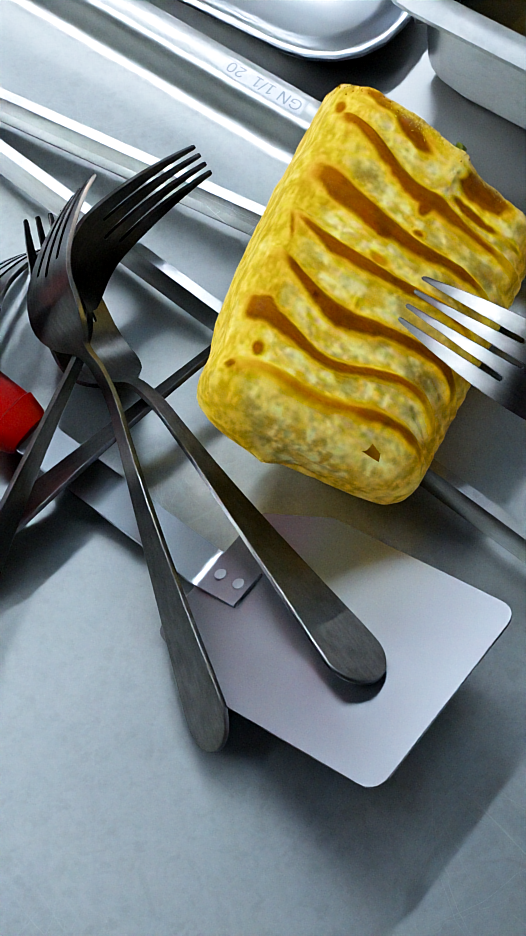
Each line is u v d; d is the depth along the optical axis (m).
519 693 0.642
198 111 0.747
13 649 0.649
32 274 0.671
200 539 0.661
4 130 0.743
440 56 0.729
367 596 0.634
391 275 0.630
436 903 0.610
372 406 0.621
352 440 0.620
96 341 0.687
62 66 0.757
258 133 0.739
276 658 0.629
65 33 0.764
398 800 0.625
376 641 0.618
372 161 0.638
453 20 0.686
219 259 0.717
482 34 0.684
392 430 0.623
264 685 0.624
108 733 0.635
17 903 0.610
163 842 0.619
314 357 0.616
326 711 0.611
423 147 0.643
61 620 0.653
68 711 0.639
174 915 0.609
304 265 0.623
